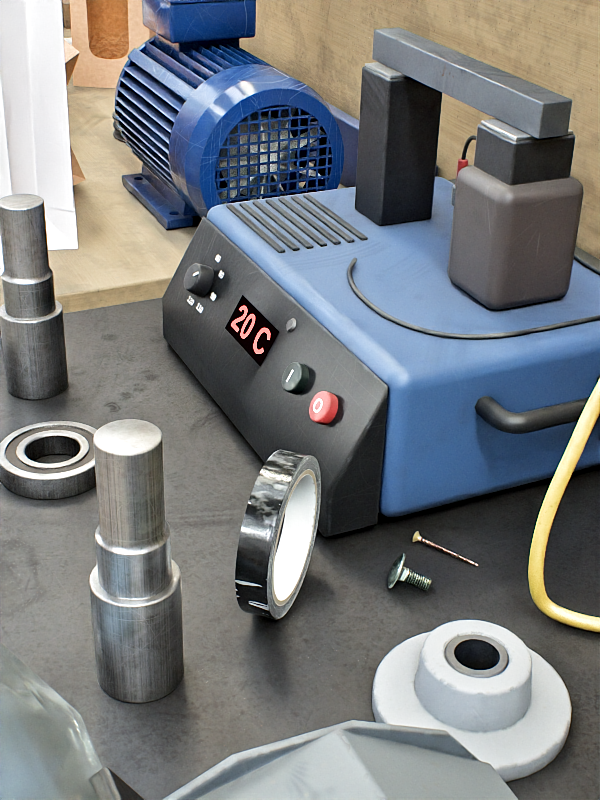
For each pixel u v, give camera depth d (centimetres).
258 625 71.1
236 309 91.0
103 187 139.2
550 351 77.9
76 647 69.0
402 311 81.4
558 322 80.4
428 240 93.1
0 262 115.4
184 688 66.3
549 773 61.4
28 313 91.2
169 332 101.3
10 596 72.9
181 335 98.3
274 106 123.1
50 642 69.3
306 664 68.2
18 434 86.3
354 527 78.2
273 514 66.1
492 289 80.4
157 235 126.2
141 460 58.3
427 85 87.0
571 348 78.6
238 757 32.7
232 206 98.0
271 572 66.9
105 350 102.4
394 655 67.3
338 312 81.2
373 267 88.0
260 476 67.6
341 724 34.1
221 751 62.2
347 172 139.9
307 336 82.5
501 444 79.7
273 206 98.4
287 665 68.1
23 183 119.3
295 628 71.0
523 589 74.8
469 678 61.8
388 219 95.4
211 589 74.0
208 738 63.0
